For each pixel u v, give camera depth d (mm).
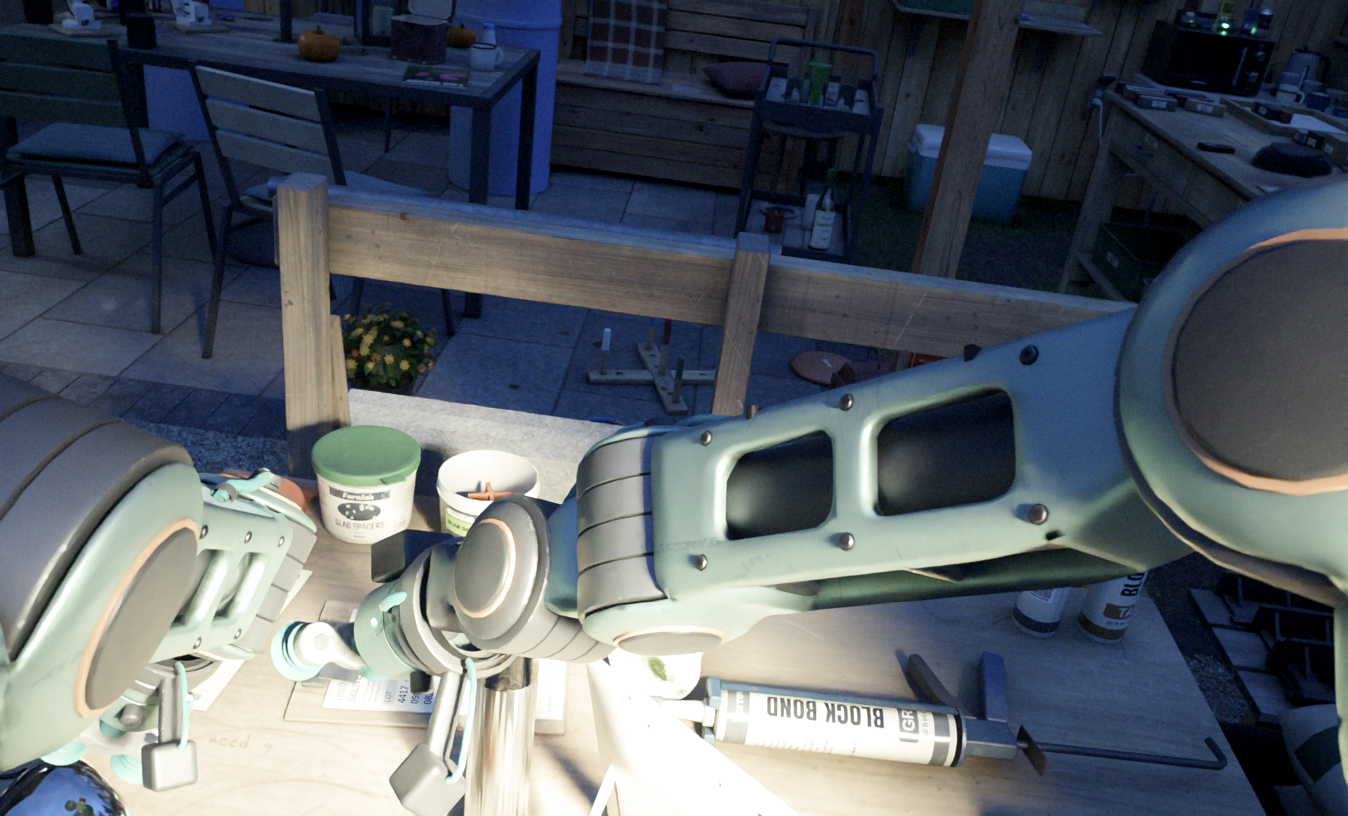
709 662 1119
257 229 4019
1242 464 243
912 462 341
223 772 926
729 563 378
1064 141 5684
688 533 397
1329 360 234
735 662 1124
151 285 3641
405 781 499
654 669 1043
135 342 3266
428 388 3217
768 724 992
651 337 3558
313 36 3485
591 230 1329
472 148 3435
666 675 1040
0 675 262
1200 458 252
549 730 1005
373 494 1194
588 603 425
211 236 3748
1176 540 309
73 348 3189
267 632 558
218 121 2917
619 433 446
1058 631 1233
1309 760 1133
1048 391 302
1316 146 3470
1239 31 5214
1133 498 282
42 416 297
